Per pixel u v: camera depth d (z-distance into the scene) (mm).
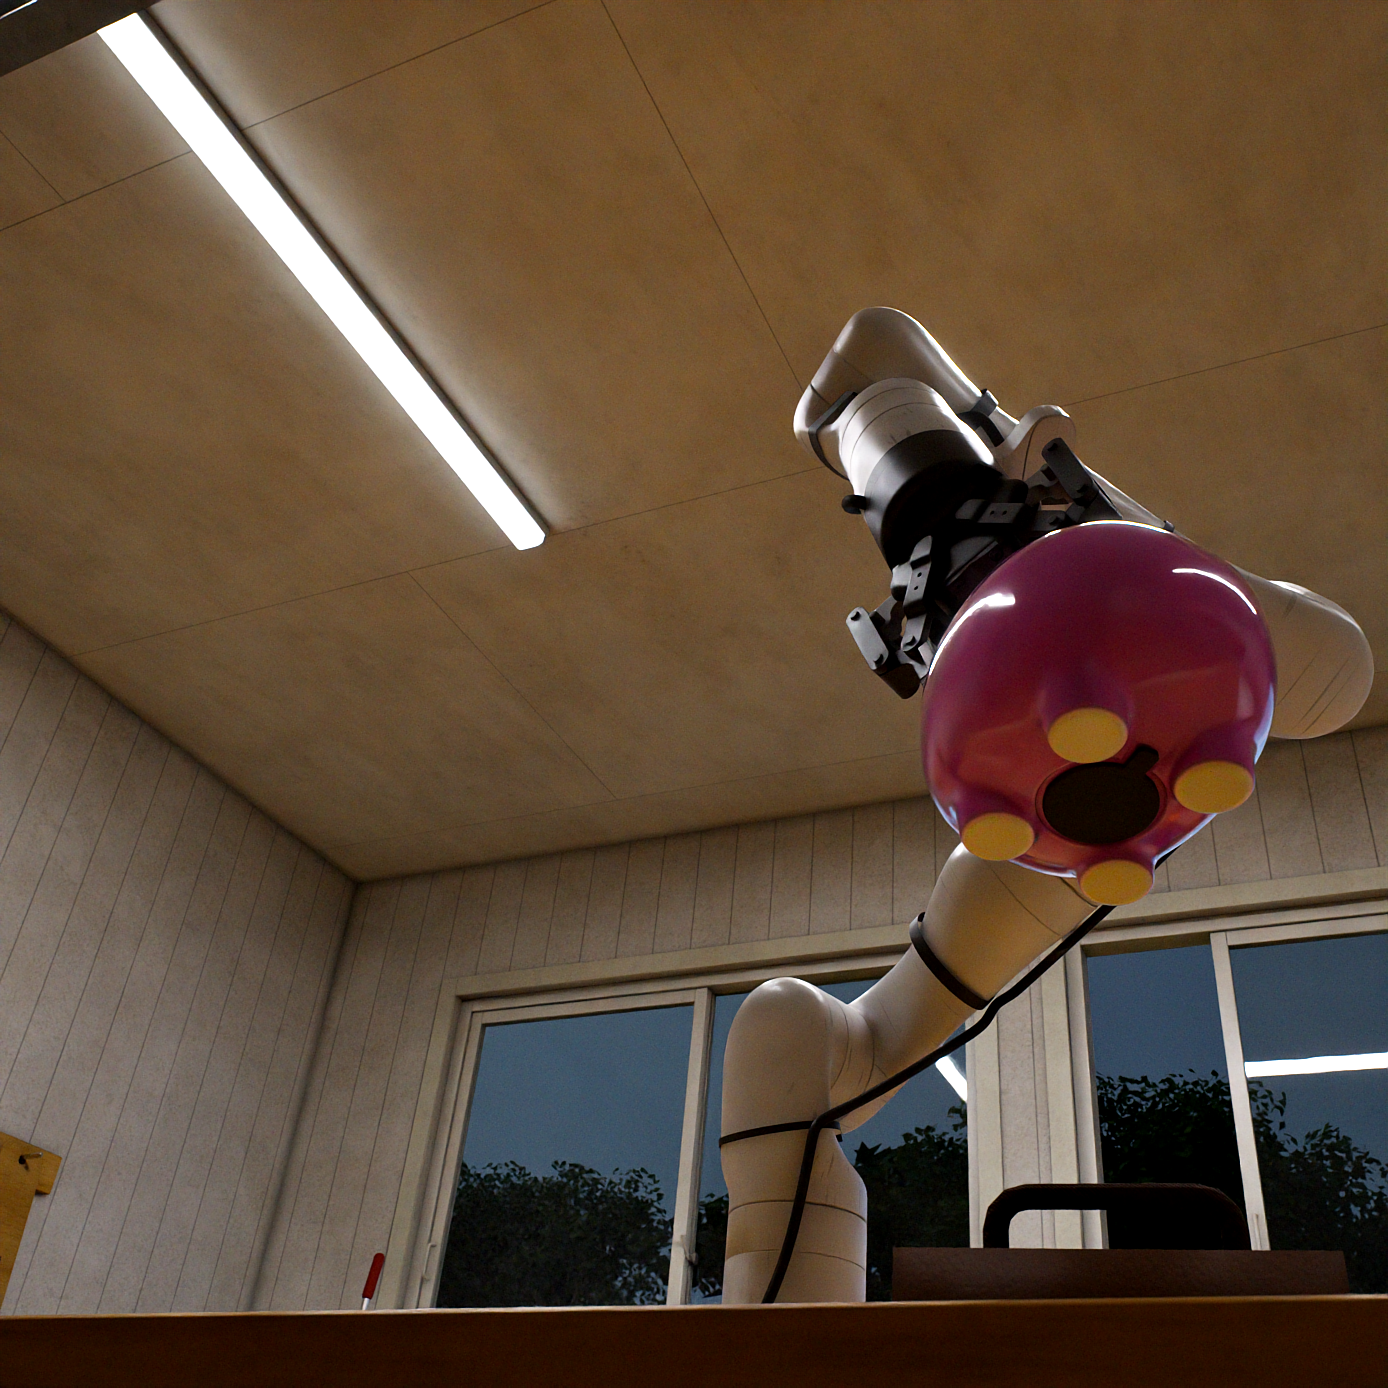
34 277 3048
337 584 3837
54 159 2799
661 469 3375
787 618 3801
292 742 4522
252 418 3345
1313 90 2475
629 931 4662
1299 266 2771
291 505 3588
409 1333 349
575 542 3617
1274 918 3840
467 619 3918
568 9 2463
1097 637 500
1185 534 3413
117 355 3215
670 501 3463
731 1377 311
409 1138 4564
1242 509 3329
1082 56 2458
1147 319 2904
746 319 2987
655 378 3142
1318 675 858
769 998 990
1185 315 2888
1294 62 2437
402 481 3482
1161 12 2385
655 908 4670
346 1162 4614
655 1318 326
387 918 5145
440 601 3862
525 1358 333
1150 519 872
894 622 701
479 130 2671
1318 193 2638
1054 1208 436
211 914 4601
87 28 2390
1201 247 2754
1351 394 3021
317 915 5073
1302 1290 372
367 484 3501
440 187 2781
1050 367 3027
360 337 3033
